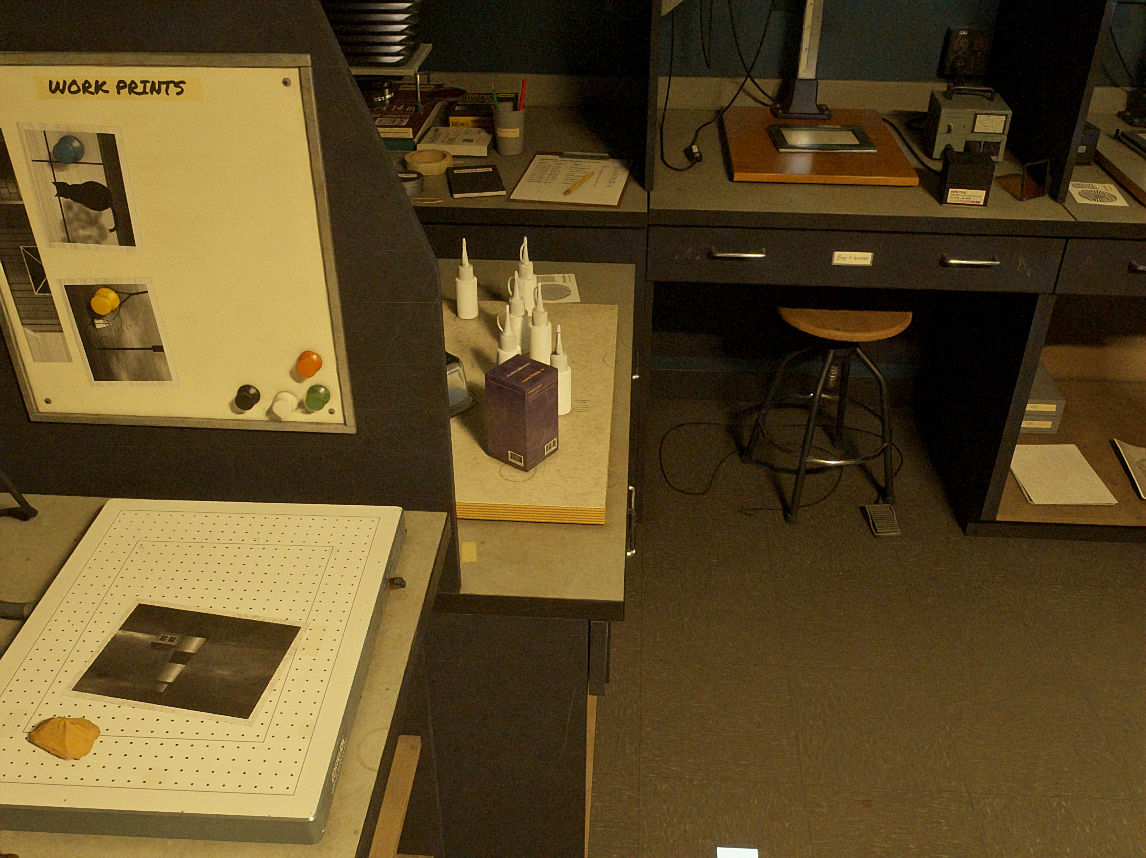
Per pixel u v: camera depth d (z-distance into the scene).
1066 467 2.628
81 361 1.132
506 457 1.443
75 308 1.097
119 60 0.949
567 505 1.372
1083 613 2.359
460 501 1.379
